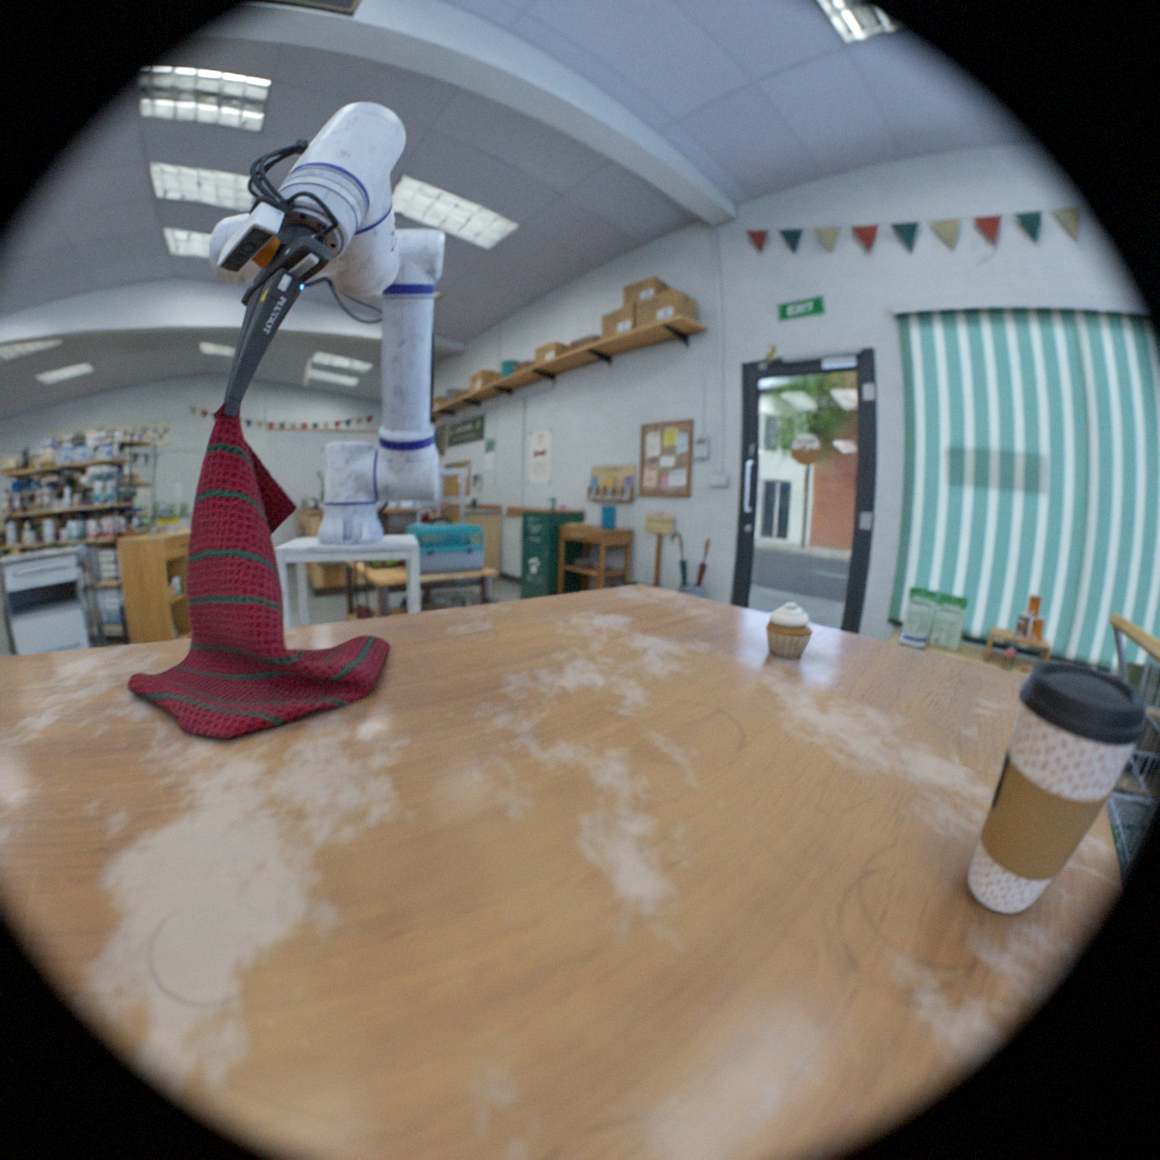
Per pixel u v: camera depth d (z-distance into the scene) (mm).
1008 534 1535
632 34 1195
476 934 134
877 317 1961
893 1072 52
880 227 1757
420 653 445
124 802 153
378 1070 72
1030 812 92
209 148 1748
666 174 2177
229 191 2391
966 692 320
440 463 7265
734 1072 72
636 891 159
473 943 129
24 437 4895
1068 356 1071
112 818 138
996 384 1464
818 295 2236
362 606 3248
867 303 1988
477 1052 84
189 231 2756
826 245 2055
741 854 176
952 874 128
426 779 236
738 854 176
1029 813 92
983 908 101
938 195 1372
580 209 2971
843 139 1529
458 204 3004
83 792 145
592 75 1549
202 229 2791
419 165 2457
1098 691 81
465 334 5962
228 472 295
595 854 183
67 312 2709
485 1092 70
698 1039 87
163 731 230
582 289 4066
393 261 478
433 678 383
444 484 7103
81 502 2131
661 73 1453
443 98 1766
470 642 488
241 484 302
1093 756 71
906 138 1276
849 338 2143
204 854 142
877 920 119
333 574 4496
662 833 196
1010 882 93
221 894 124
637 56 1353
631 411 3739
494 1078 75
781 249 2354
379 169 315
